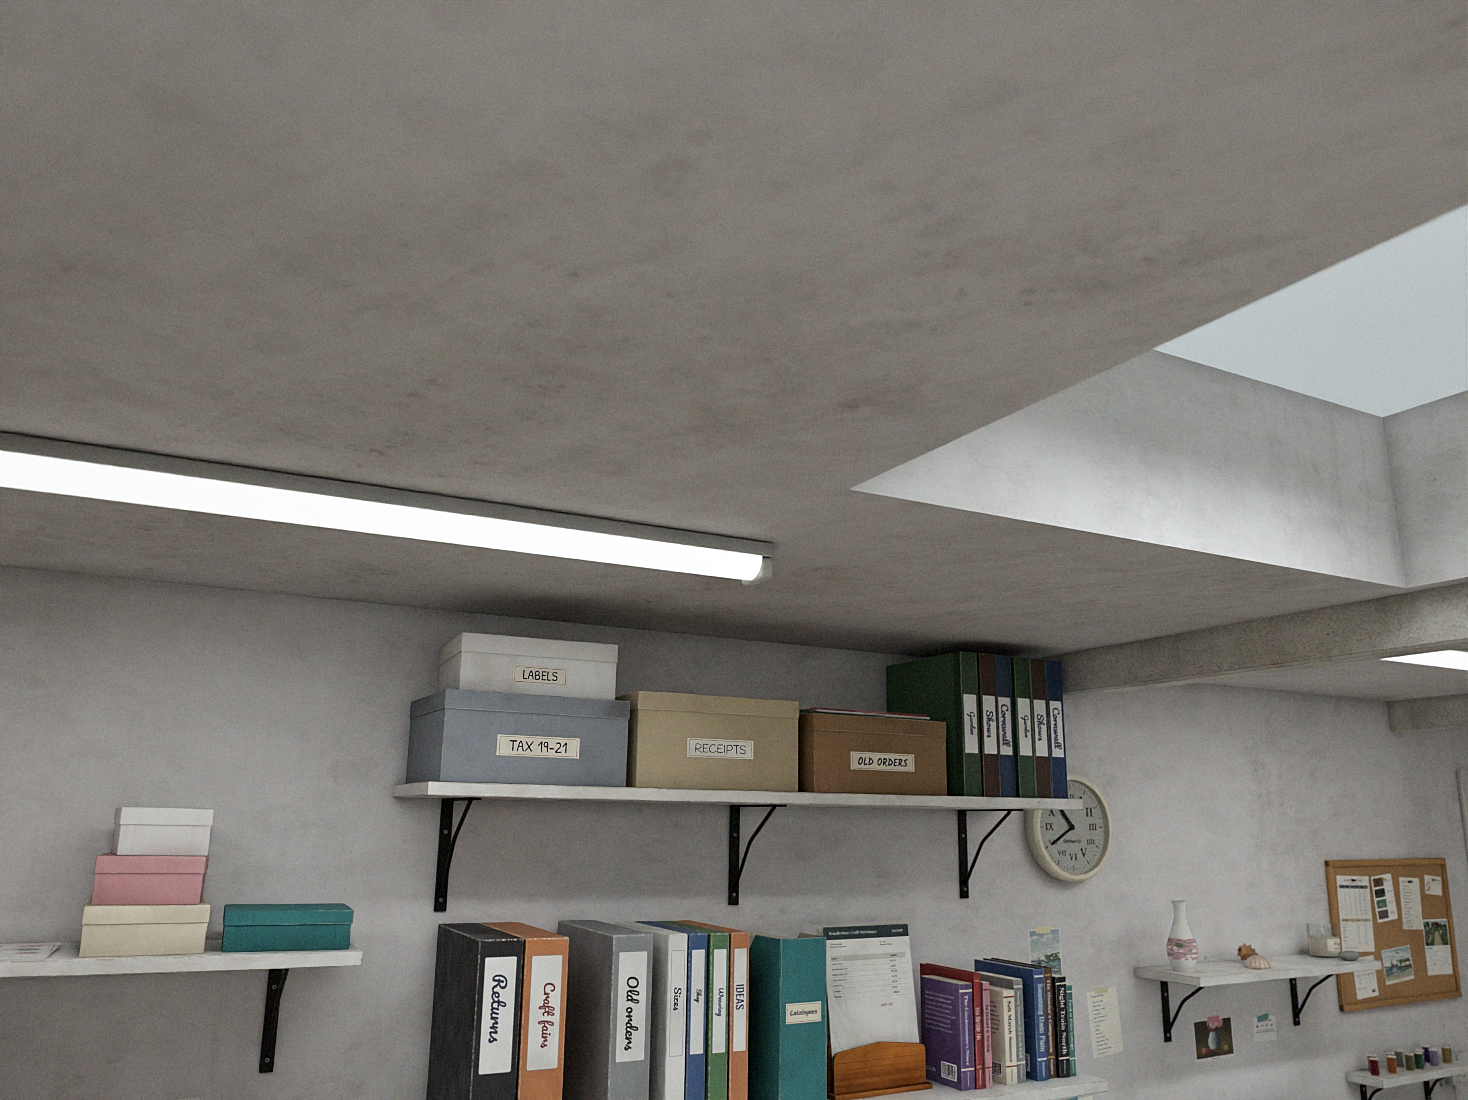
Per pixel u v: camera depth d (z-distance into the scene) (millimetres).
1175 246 742
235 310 855
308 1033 1837
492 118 616
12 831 1703
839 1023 2088
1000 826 2607
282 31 547
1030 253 754
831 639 2370
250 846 1857
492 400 1036
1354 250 741
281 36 551
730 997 1887
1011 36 545
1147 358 1602
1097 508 1487
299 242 752
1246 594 1855
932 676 2384
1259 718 3118
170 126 624
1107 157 643
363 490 1297
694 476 1258
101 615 1824
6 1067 1635
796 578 1779
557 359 941
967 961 2484
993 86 583
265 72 578
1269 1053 2866
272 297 833
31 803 1722
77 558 1711
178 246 759
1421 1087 3122
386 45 557
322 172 669
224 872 1830
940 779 2221
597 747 1894
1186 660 2215
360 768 1966
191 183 682
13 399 1046
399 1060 1894
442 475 1267
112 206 708
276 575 1812
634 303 837
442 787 1745
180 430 1127
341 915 1706
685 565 1495
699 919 2206
